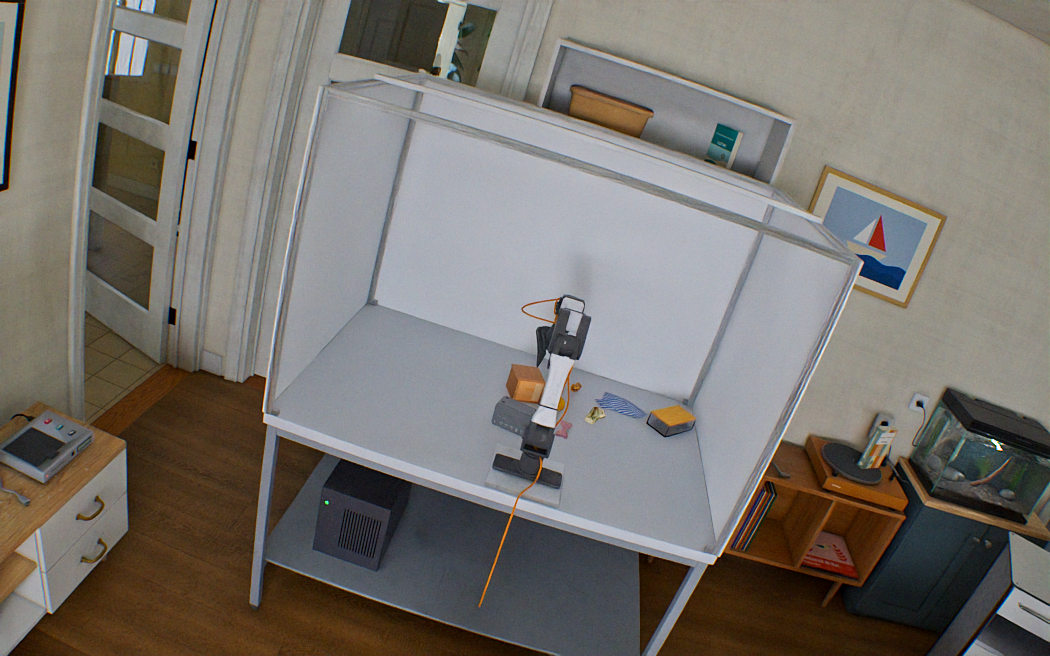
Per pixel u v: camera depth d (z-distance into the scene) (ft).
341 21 9.410
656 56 8.848
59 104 5.930
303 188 5.538
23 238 6.041
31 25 5.148
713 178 6.394
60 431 6.257
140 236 10.385
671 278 8.649
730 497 6.610
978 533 9.401
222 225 10.335
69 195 6.591
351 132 6.310
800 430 10.524
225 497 8.818
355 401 6.988
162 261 10.283
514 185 8.439
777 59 8.670
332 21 9.419
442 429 7.016
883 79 8.569
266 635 7.105
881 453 9.669
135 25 9.426
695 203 5.261
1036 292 9.296
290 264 5.789
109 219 10.645
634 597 8.382
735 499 6.457
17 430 6.211
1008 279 9.291
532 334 9.103
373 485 7.482
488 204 8.555
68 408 7.671
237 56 9.173
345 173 6.551
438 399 7.509
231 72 9.224
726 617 9.578
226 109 9.446
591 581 8.446
